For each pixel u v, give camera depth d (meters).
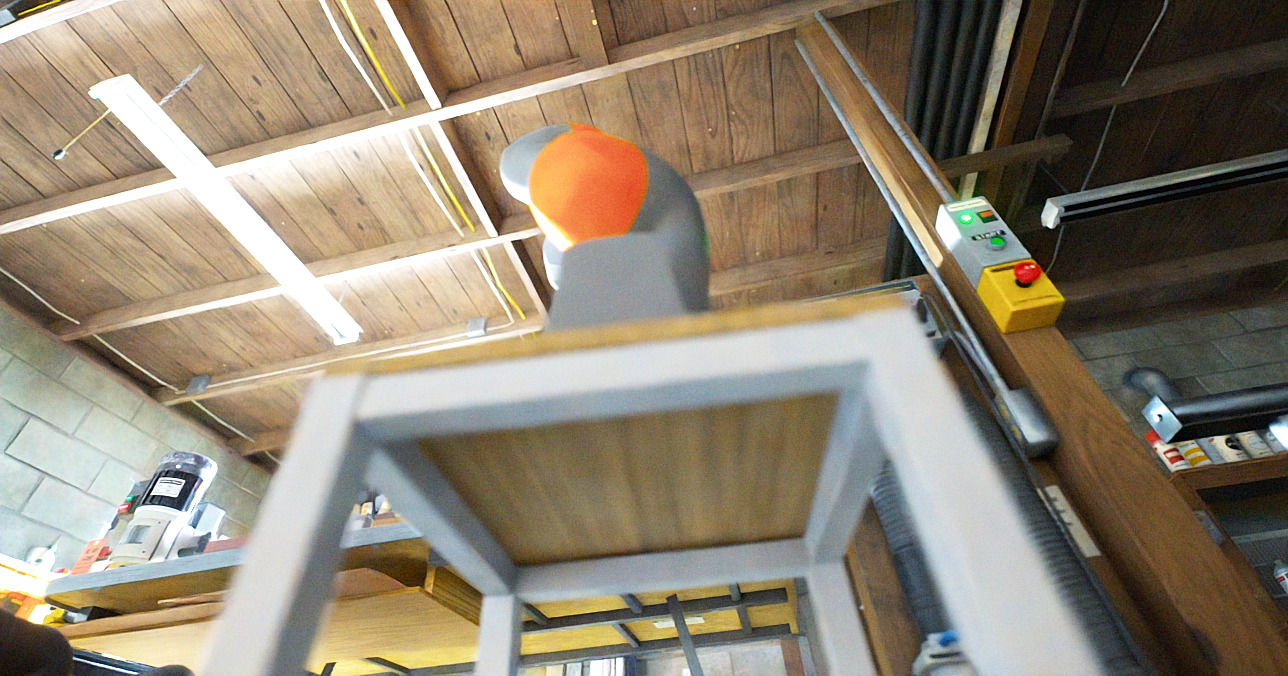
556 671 2.691
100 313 2.905
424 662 1.652
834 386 0.338
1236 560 2.019
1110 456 0.827
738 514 0.543
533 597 0.595
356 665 1.633
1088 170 2.624
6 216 2.395
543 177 0.647
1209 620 0.683
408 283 2.904
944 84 1.874
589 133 0.678
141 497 1.636
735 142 2.415
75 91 2.105
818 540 0.524
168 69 2.065
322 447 0.320
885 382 0.305
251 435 3.826
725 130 2.370
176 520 1.631
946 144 2.036
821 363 0.321
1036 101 1.932
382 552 1.036
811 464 0.476
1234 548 2.019
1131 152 2.565
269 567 0.276
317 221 2.589
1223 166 2.178
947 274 1.174
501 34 2.040
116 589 1.096
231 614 0.263
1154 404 0.998
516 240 2.657
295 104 2.190
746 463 0.468
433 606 1.073
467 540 0.485
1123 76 2.278
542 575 0.597
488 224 2.492
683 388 0.331
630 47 2.061
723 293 2.892
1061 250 2.991
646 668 2.674
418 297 2.981
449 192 2.437
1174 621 0.709
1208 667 0.665
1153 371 2.909
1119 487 0.798
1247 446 2.297
